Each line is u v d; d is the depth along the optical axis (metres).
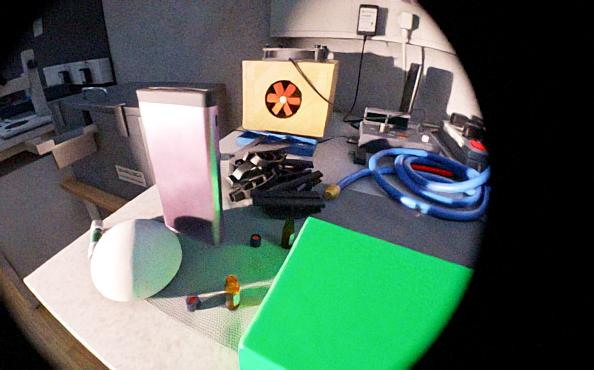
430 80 0.519
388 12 0.452
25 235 0.872
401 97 0.530
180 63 0.843
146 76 0.947
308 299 0.132
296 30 0.568
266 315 0.125
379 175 0.303
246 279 0.192
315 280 0.144
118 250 0.169
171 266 0.182
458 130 0.435
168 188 0.212
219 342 0.148
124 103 0.492
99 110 0.535
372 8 0.441
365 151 0.390
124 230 0.183
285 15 0.562
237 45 0.716
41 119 0.819
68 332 0.821
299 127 0.468
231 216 0.264
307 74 0.412
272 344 0.111
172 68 0.869
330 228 0.185
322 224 0.189
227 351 0.143
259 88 0.467
